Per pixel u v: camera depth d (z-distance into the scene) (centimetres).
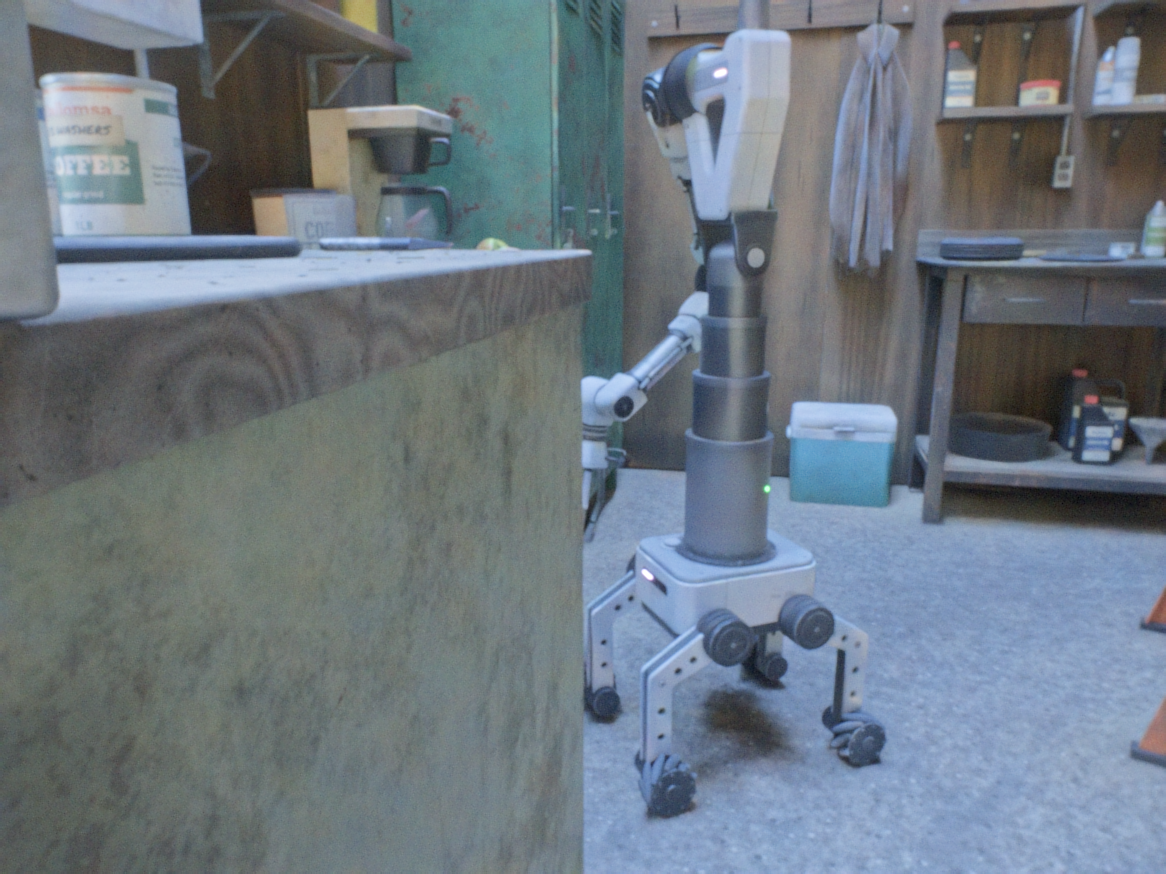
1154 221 291.5
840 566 261.8
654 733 151.2
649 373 171.9
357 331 35.3
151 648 25.7
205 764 28.4
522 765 65.2
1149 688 191.9
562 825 79.1
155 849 26.3
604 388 171.7
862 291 330.2
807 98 319.0
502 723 59.8
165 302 24.5
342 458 36.2
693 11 319.6
